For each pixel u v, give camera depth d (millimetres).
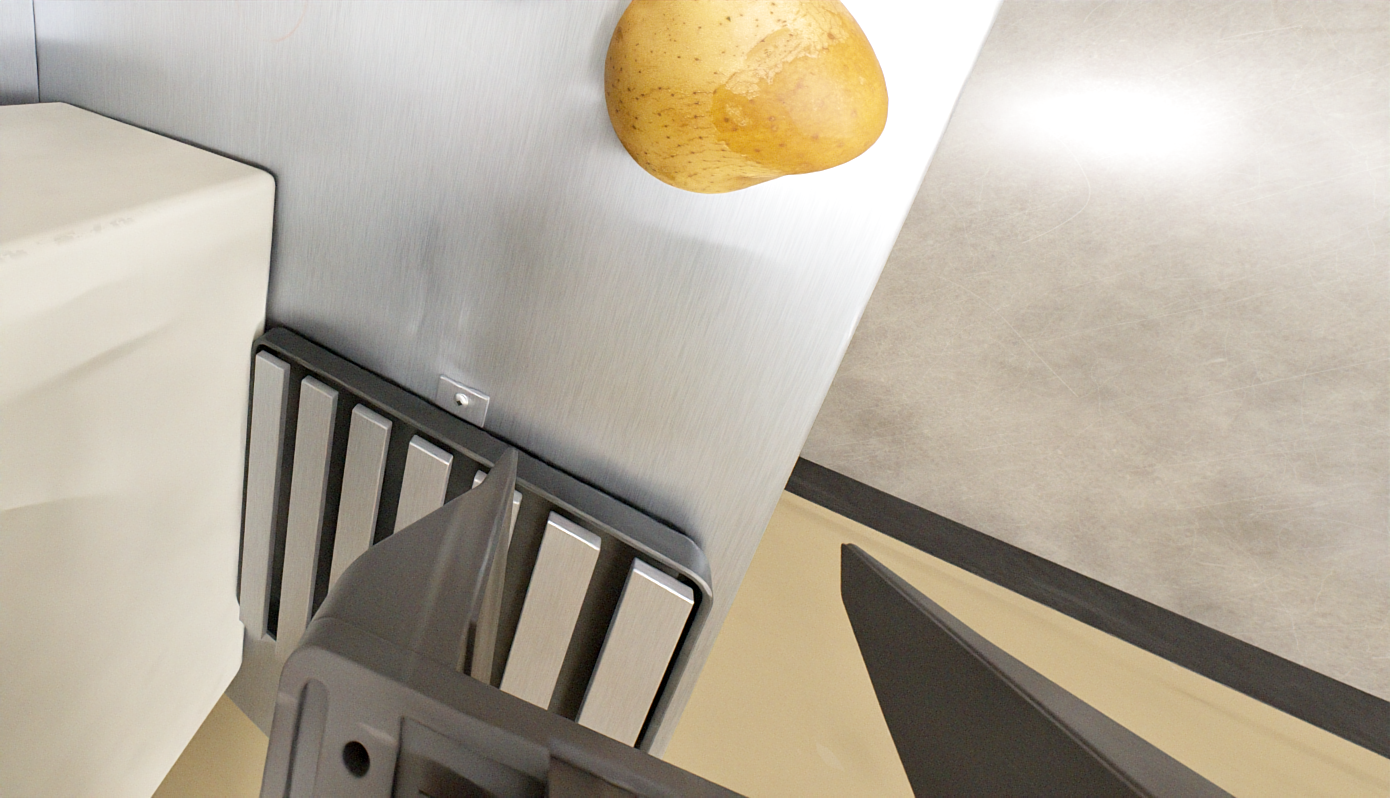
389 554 78
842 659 588
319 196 302
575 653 266
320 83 286
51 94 431
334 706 57
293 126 302
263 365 310
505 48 230
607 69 180
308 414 298
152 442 270
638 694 223
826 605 646
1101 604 697
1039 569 738
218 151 339
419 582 73
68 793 279
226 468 338
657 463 230
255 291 318
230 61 318
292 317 332
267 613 366
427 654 60
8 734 234
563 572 231
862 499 819
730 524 219
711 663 566
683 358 216
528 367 254
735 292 202
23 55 421
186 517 313
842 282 185
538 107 228
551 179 231
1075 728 66
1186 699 597
